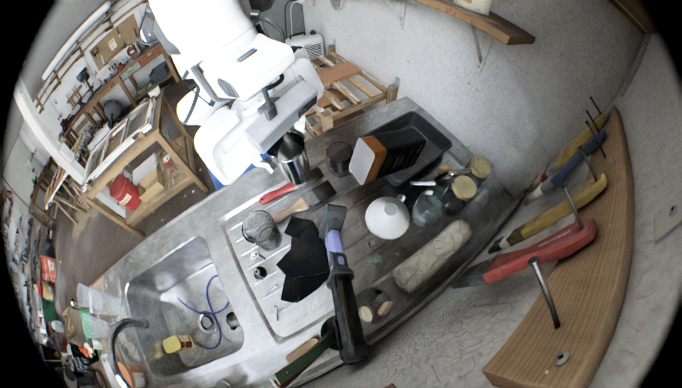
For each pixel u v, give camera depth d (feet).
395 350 0.903
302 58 0.836
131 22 5.018
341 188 2.123
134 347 1.111
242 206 2.005
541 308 0.280
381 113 2.625
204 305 2.031
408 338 0.962
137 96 7.776
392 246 1.844
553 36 0.847
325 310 1.580
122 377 0.408
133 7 4.133
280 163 1.025
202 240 1.906
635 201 0.188
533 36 0.999
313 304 1.602
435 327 0.853
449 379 0.388
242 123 0.776
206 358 1.696
